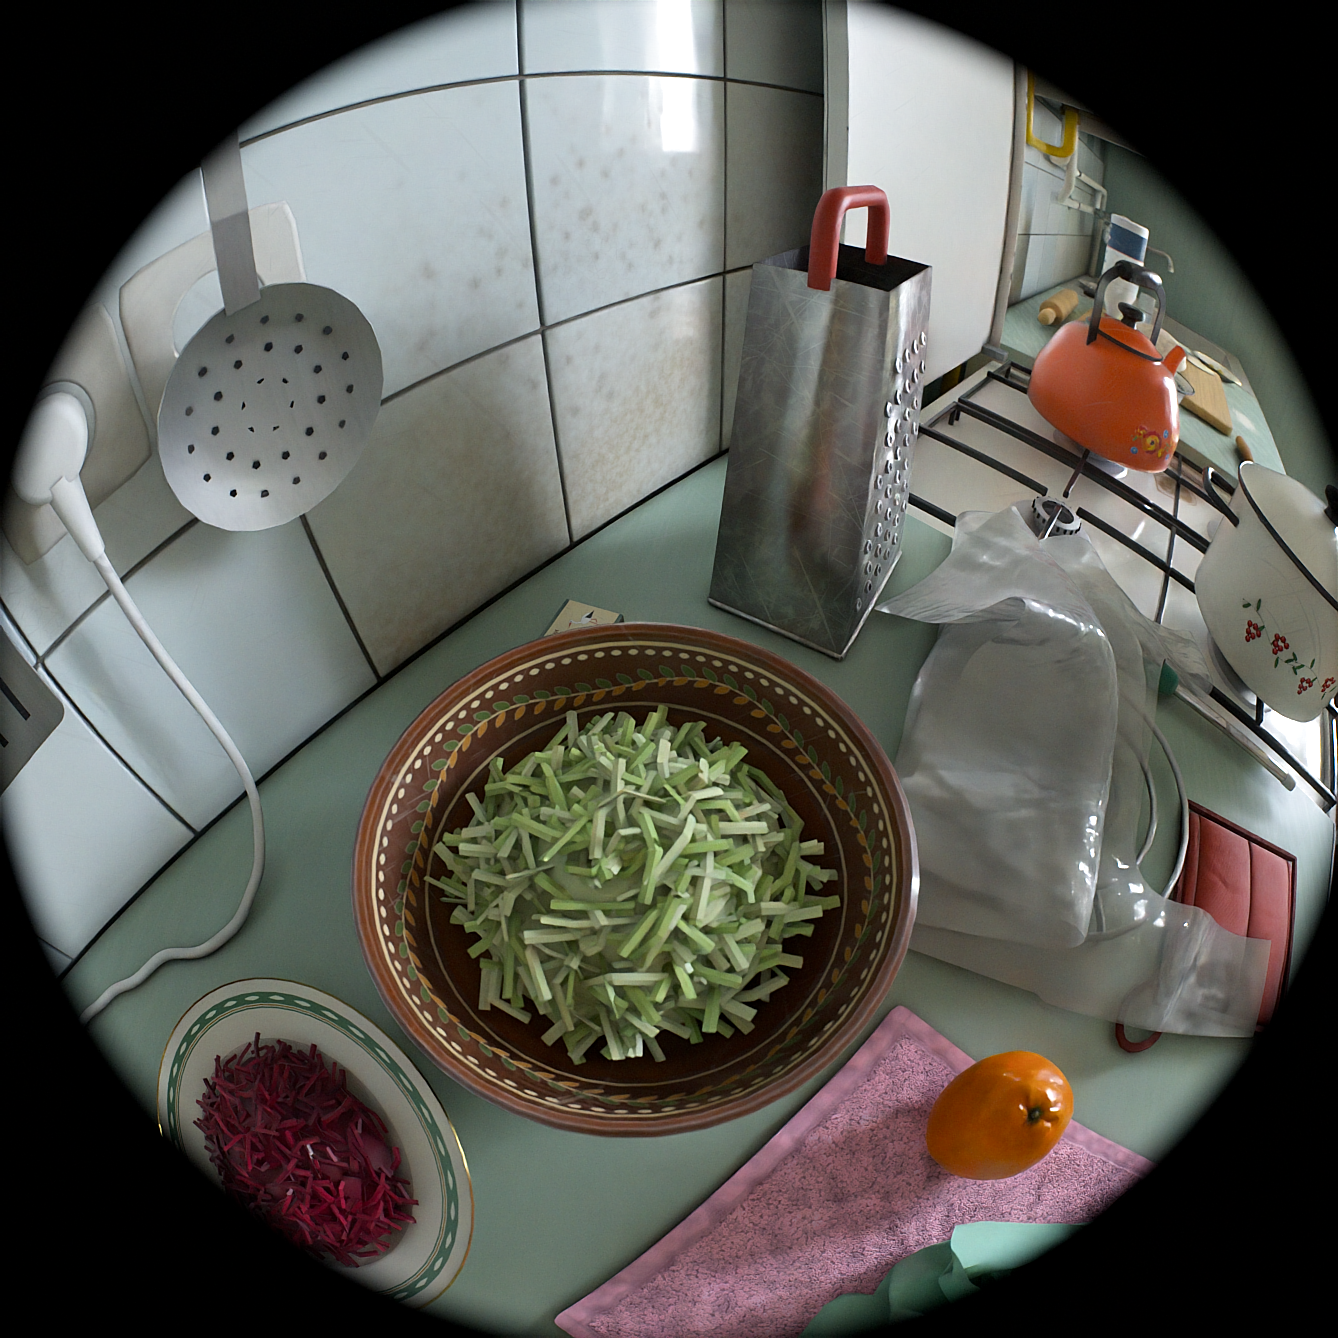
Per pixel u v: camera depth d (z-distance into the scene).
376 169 0.172
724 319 0.398
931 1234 0.150
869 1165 0.177
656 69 0.220
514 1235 0.160
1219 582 0.342
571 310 0.301
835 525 0.295
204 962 0.224
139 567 0.190
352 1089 0.191
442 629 0.362
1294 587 0.257
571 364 0.326
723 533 0.337
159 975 0.213
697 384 0.416
